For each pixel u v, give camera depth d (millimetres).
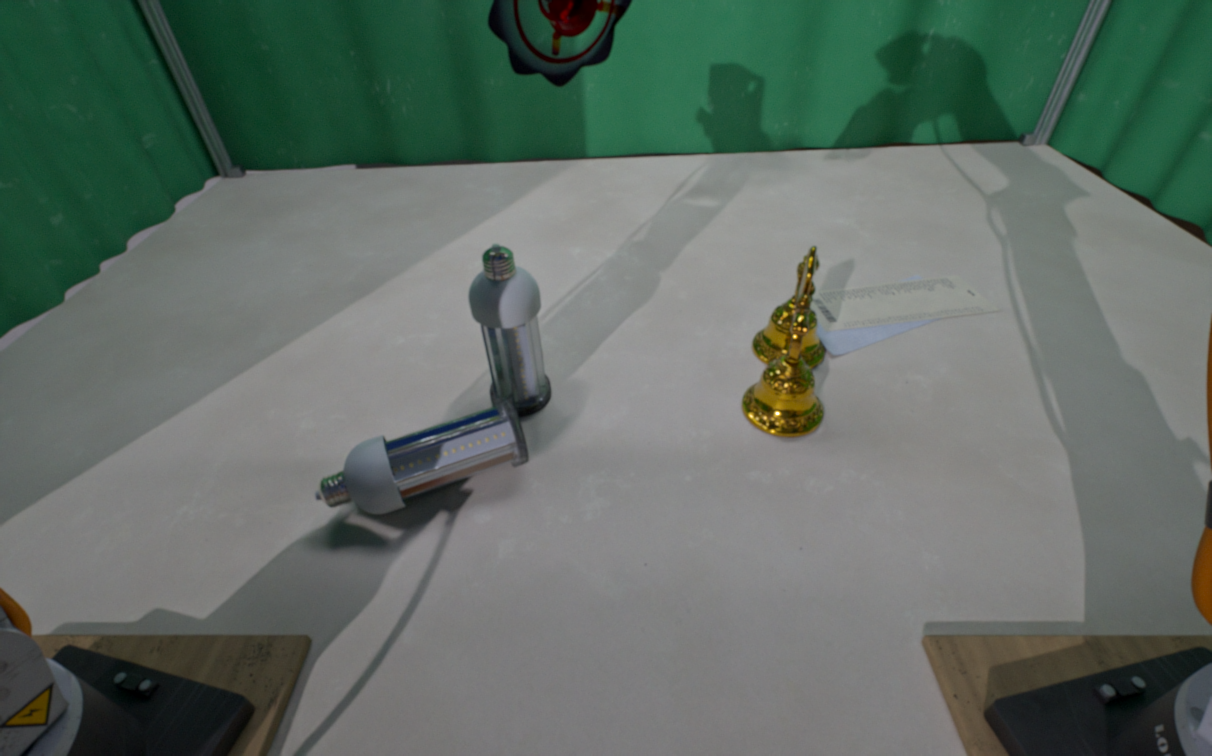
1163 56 795
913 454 496
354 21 932
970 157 971
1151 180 822
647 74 973
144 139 925
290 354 648
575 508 471
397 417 563
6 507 502
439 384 597
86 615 421
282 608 418
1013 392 547
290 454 532
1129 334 603
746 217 846
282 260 816
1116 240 746
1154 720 279
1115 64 863
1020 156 964
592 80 974
